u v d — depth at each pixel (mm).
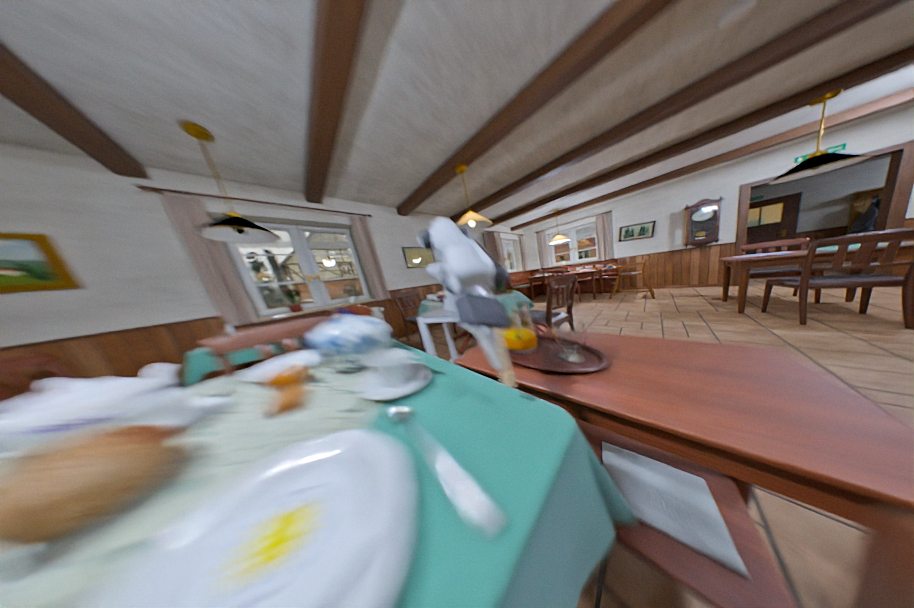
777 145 2162
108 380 359
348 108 1128
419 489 176
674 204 3208
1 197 1044
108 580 142
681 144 1972
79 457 180
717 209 2838
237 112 1062
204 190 1516
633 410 273
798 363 322
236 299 1578
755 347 387
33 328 1096
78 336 1178
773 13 947
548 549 155
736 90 1402
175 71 849
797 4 923
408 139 1432
